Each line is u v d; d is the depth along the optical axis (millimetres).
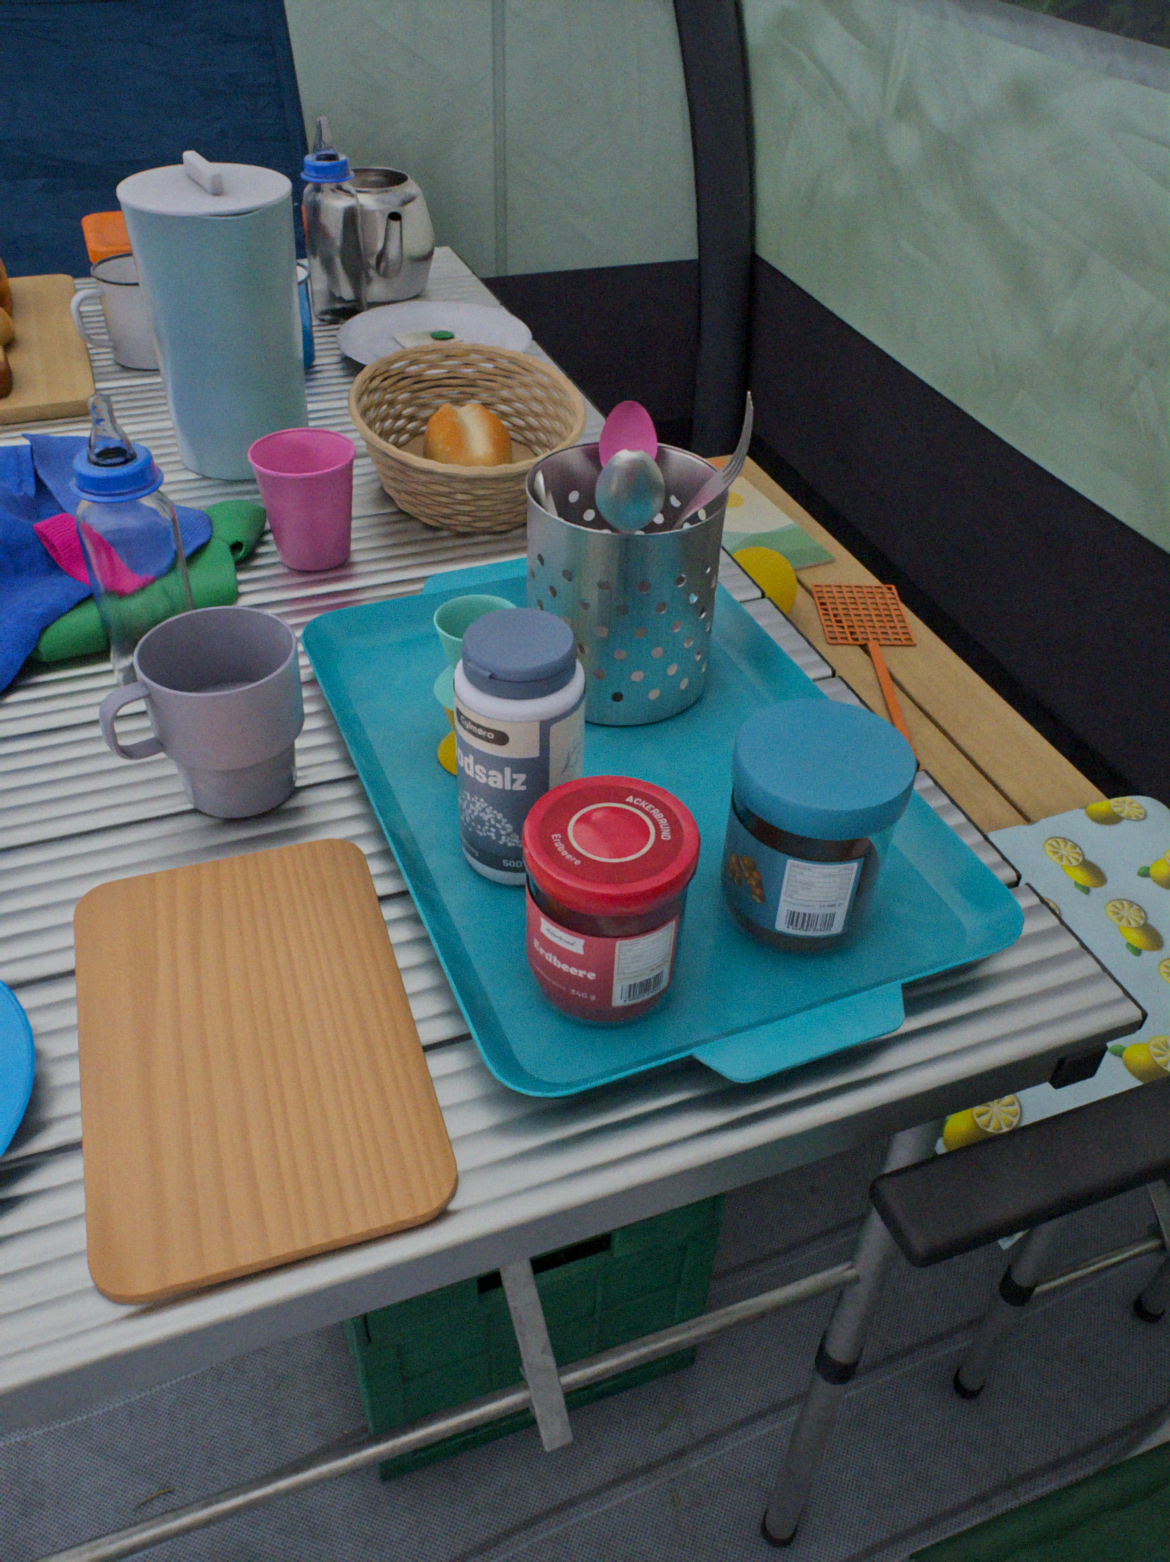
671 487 761
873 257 1880
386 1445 684
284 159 1691
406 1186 504
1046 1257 993
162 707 624
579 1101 548
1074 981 611
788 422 2319
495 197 2071
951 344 1747
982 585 1855
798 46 1871
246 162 1680
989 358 1670
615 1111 544
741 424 2507
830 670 809
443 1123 528
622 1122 540
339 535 870
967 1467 1105
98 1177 503
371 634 809
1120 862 1083
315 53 1849
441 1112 533
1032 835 1105
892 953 616
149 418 1064
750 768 563
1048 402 1583
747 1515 1070
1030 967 616
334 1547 1041
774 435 2385
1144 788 1643
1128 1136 591
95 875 644
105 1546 642
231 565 863
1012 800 1164
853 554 2207
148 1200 496
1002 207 1536
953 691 1292
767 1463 1103
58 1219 498
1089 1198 570
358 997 578
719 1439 1117
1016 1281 1023
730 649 815
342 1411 1125
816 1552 1050
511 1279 713
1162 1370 1178
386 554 903
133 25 1599
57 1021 572
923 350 1823
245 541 880
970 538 1848
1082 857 1088
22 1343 459
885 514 2072
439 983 597
